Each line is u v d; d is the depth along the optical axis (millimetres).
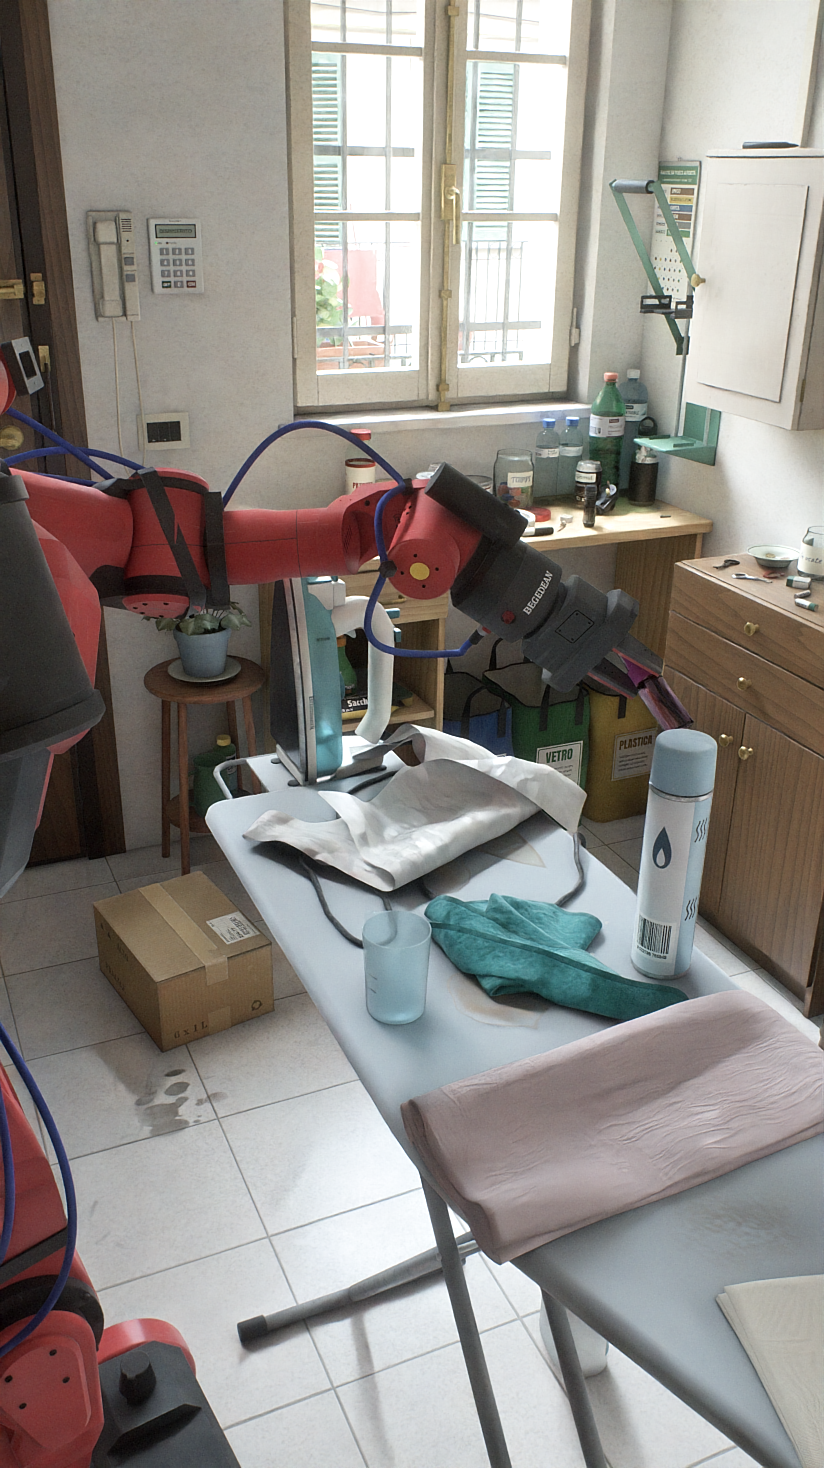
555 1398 1779
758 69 2680
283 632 1513
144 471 1165
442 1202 1347
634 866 3149
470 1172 941
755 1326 822
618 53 2899
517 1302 1929
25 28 2391
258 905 1309
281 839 1368
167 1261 1991
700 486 3093
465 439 3123
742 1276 867
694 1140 970
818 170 2314
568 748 3197
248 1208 2095
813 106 2552
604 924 1269
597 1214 904
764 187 2448
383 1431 1729
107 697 2987
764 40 2650
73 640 709
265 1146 2228
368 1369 1818
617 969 1198
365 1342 1859
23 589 674
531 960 1163
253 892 1326
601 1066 1030
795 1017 2594
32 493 1103
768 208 2447
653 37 2918
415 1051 1082
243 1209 2093
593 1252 884
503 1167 947
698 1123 990
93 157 2537
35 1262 1097
